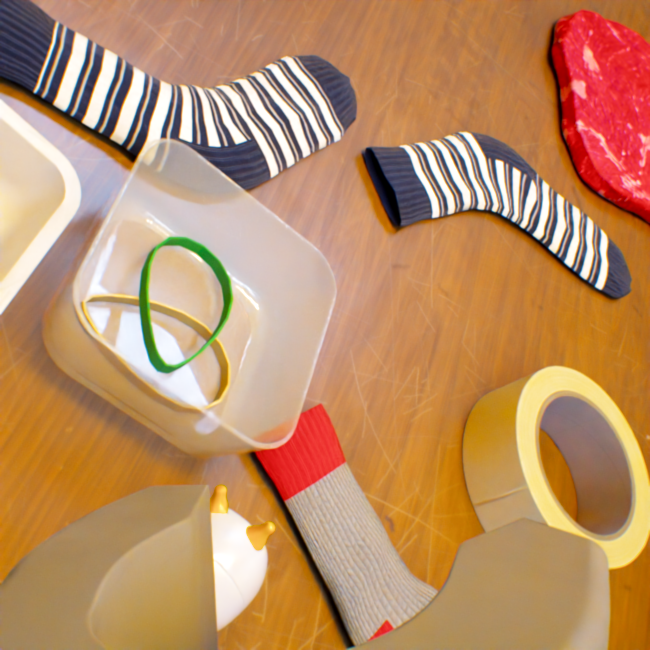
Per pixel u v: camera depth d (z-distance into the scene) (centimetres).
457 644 15.5
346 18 66.8
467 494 57.7
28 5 49.7
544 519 54.9
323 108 60.6
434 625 16.0
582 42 82.0
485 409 59.2
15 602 16.7
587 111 78.7
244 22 60.4
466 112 71.5
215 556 40.9
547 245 70.8
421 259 62.6
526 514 55.4
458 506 56.9
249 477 48.8
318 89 60.9
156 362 45.7
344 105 62.1
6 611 16.5
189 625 20.6
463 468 58.2
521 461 55.3
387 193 62.5
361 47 66.7
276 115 57.8
